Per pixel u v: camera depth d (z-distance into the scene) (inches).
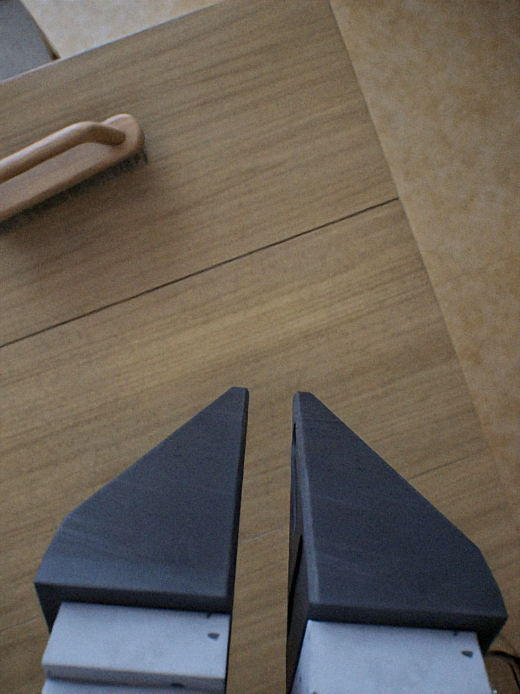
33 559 15.84
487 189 45.23
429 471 16.05
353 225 15.66
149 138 15.41
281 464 15.91
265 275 15.66
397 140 44.87
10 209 13.89
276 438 15.87
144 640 2.78
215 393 15.77
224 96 15.41
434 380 15.92
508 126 45.05
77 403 15.68
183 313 15.65
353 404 15.89
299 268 15.68
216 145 15.47
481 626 2.89
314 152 15.55
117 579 2.87
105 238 15.50
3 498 15.75
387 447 15.97
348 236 15.67
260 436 15.86
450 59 44.70
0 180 12.65
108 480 15.80
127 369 15.68
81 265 15.52
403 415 15.94
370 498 3.63
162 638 2.79
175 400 15.75
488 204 45.29
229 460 3.93
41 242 15.46
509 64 44.83
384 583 2.94
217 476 3.74
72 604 2.90
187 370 15.72
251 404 15.81
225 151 15.48
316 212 15.62
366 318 15.79
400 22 44.46
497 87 44.89
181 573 2.92
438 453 16.01
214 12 15.31
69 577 2.86
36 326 15.56
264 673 16.17
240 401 4.80
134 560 2.97
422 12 44.47
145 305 15.61
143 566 2.94
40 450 15.71
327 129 15.53
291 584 3.88
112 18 43.86
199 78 15.38
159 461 3.86
